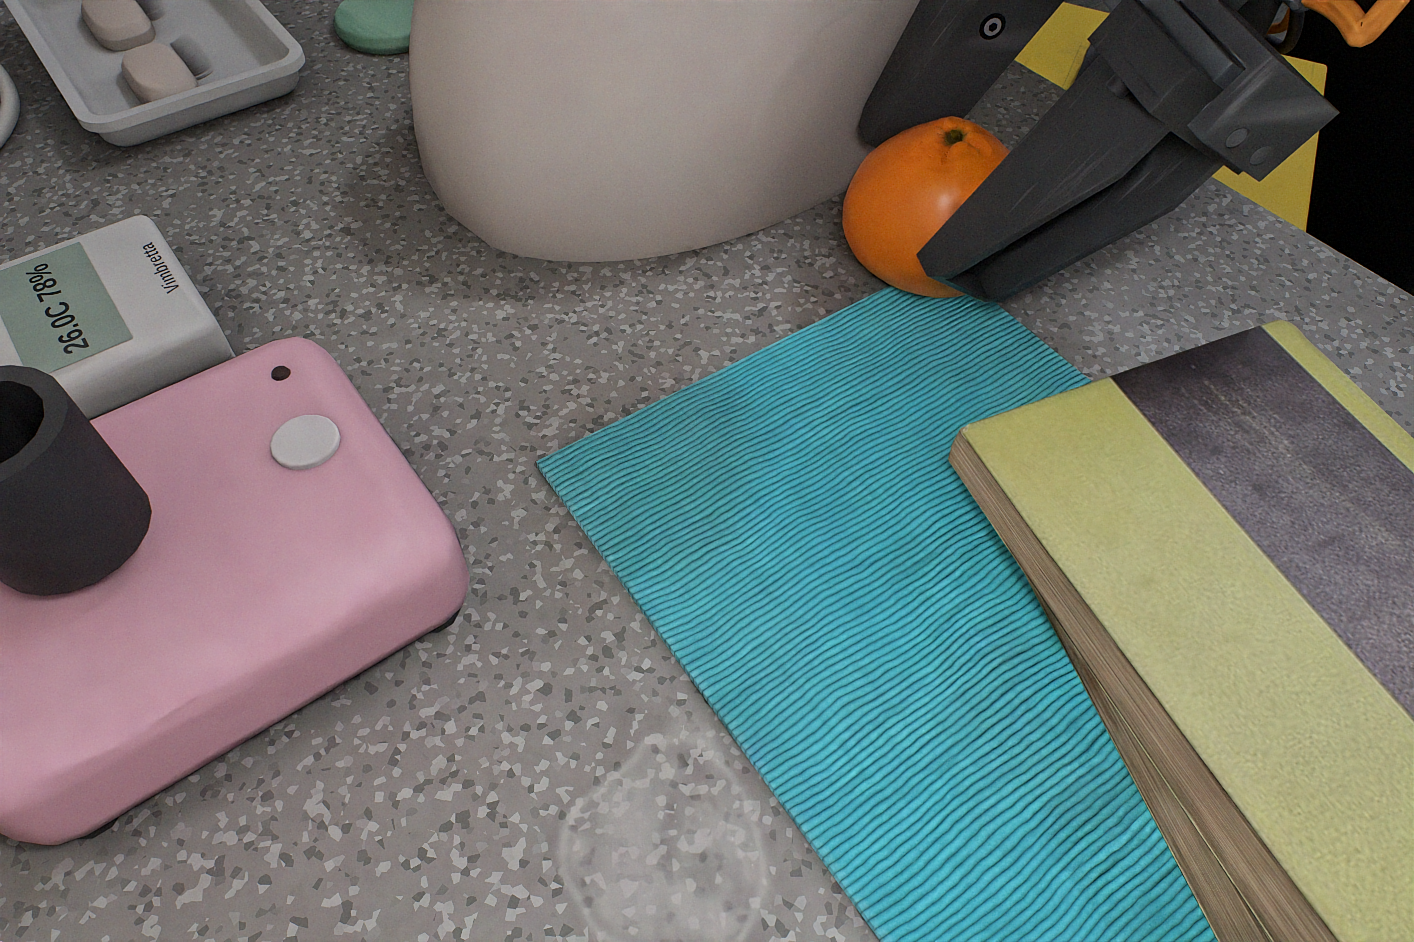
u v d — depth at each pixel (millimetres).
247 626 198
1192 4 218
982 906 204
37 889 205
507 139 297
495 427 284
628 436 279
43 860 208
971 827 214
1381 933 170
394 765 223
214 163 357
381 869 209
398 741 226
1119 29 227
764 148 316
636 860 211
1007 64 303
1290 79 200
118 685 189
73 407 180
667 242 328
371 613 211
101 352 269
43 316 276
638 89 287
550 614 247
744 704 230
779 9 292
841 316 311
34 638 194
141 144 362
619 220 316
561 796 219
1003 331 309
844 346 303
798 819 214
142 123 354
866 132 319
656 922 204
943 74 302
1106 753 225
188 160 357
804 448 278
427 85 311
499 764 223
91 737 186
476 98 294
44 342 270
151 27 398
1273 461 235
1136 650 203
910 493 269
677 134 299
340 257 327
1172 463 233
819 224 344
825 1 300
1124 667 204
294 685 211
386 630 219
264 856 210
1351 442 239
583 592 251
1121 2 228
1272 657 203
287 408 232
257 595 201
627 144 297
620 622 246
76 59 389
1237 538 221
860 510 265
